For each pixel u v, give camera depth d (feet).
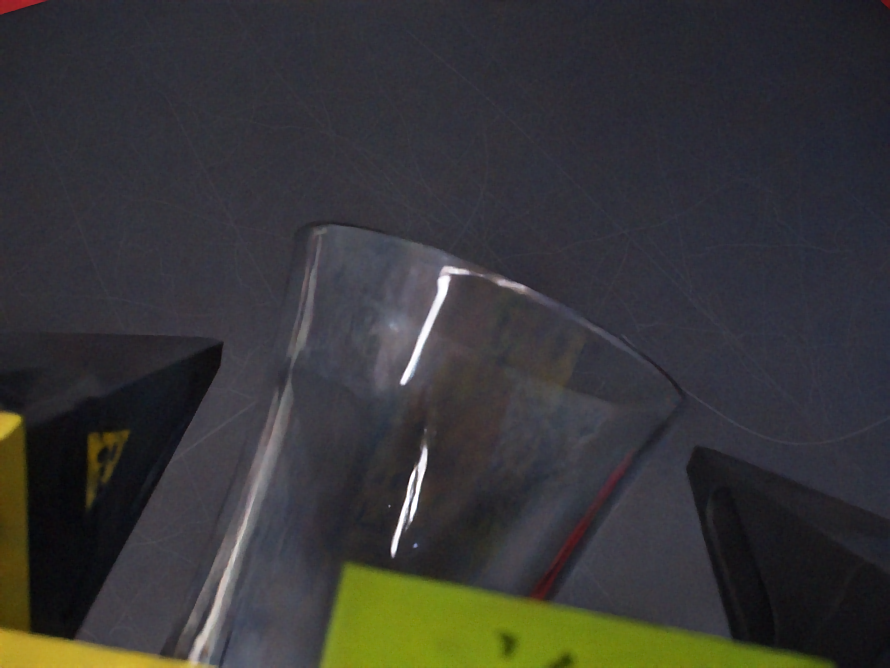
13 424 0.198
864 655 0.266
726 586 0.366
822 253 0.828
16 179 0.895
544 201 0.866
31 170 0.900
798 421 0.745
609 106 0.926
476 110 0.928
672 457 0.731
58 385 0.271
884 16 0.983
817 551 0.302
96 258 0.844
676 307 0.803
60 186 0.889
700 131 0.906
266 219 0.863
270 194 0.878
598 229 0.848
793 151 0.890
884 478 0.719
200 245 0.849
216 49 0.981
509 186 0.876
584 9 1.000
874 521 0.342
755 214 0.853
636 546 0.695
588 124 0.914
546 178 0.880
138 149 0.911
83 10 1.017
